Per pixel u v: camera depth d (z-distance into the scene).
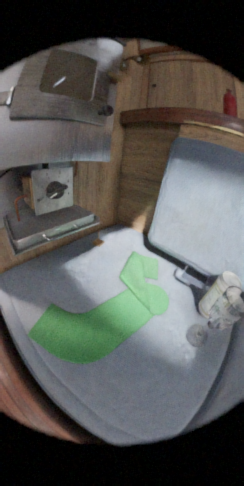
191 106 0.307
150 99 0.394
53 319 0.233
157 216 0.368
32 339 0.188
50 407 0.087
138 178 0.542
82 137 0.186
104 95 0.150
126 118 0.401
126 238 0.528
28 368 0.150
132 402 0.110
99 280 0.345
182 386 0.125
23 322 0.216
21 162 0.140
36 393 0.102
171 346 0.202
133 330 0.235
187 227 0.309
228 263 0.248
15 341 0.182
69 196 0.256
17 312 0.232
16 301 0.251
